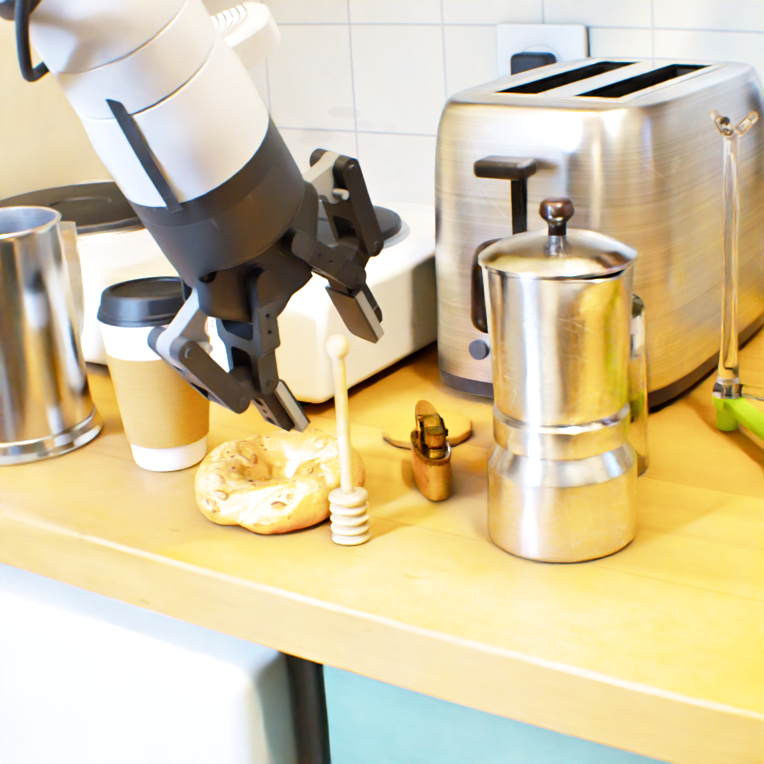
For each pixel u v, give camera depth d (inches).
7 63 50.27
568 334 26.33
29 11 21.31
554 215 26.69
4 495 32.54
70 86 22.93
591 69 40.26
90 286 39.77
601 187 32.89
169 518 30.89
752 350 39.07
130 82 22.60
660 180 33.28
